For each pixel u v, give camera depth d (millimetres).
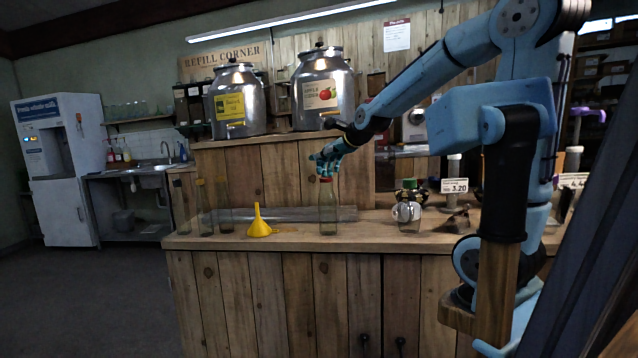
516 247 414
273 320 1245
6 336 2474
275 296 1214
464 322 689
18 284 3378
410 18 2967
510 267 415
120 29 3787
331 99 1297
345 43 3177
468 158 1408
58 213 4030
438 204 1333
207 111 3506
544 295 383
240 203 1535
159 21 3631
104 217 4204
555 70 531
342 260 1100
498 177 393
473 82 2953
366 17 3087
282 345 1262
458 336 1051
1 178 4288
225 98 1417
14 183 4452
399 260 1043
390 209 1341
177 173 3432
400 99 784
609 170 317
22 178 4449
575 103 4702
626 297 631
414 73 731
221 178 1238
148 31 3764
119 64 3984
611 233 325
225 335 1333
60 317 2650
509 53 559
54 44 4104
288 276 1177
